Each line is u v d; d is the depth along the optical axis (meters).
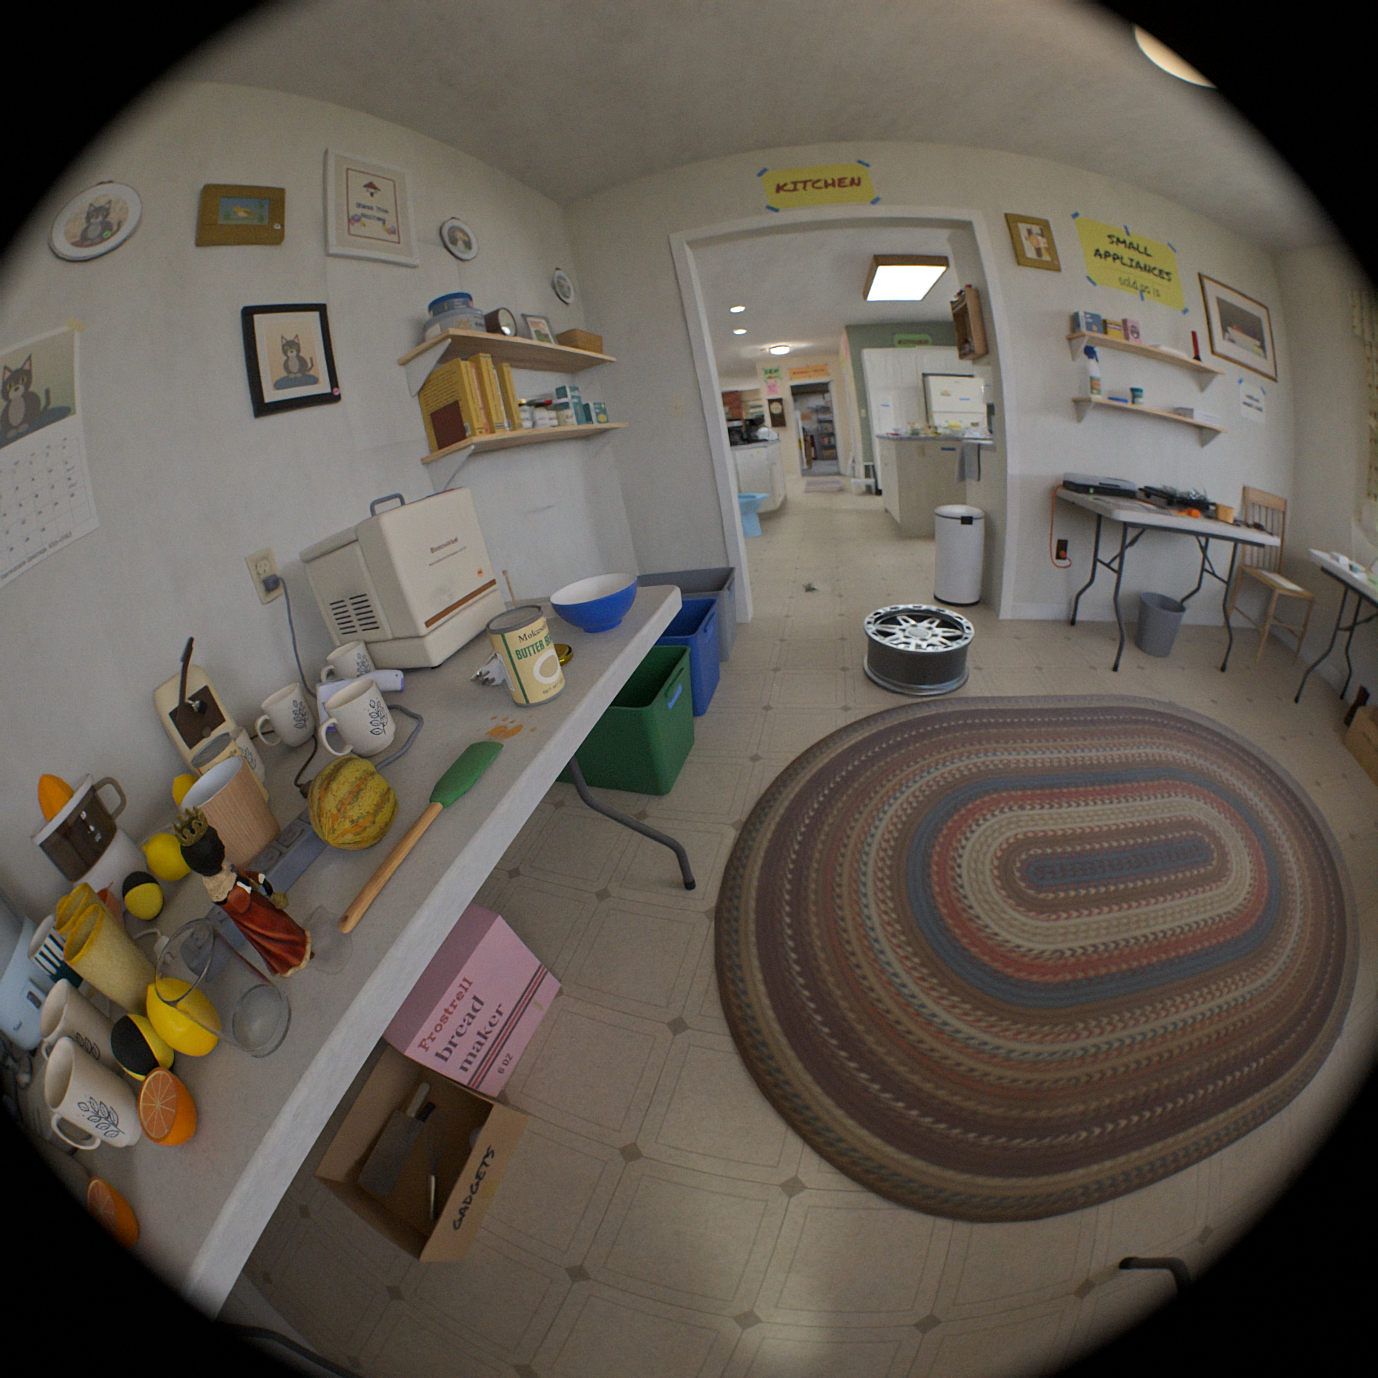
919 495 3.447
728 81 0.627
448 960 0.646
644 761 1.354
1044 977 0.626
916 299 3.278
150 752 0.445
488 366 1.044
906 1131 0.464
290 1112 0.127
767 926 0.957
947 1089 0.510
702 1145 0.532
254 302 0.475
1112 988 0.519
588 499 2.023
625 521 2.399
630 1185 0.463
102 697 0.349
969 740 1.346
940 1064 0.561
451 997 0.595
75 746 0.285
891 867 1.019
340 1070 0.181
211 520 0.555
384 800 0.357
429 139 0.649
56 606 0.243
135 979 0.137
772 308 4.086
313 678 0.834
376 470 0.957
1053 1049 0.481
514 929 1.047
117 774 0.368
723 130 0.968
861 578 2.870
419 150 0.646
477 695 0.620
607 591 0.809
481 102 0.550
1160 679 1.293
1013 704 1.443
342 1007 0.212
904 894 0.939
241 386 0.536
